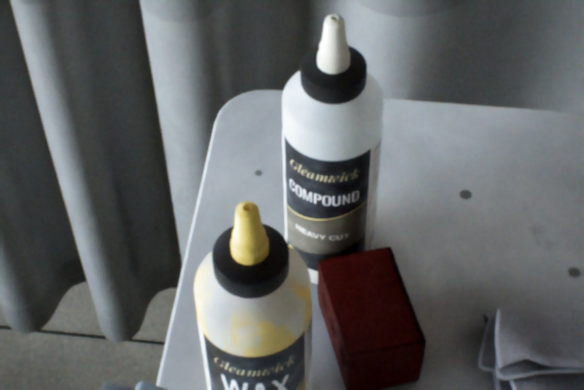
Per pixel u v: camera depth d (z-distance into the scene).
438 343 0.723
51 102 1.138
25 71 1.249
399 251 0.772
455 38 1.050
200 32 1.037
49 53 1.087
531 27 1.095
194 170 1.197
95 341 1.593
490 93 1.151
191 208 1.252
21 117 1.299
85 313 1.625
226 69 1.101
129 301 1.458
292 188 0.689
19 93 1.270
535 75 1.148
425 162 0.826
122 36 1.196
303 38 1.166
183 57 1.059
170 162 1.212
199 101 1.108
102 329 1.518
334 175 0.659
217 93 1.111
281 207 0.801
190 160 1.184
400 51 1.042
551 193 0.804
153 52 1.076
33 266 1.445
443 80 1.087
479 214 0.792
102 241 1.331
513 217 0.790
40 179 1.391
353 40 1.069
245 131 0.851
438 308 0.741
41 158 1.365
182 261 1.379
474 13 1.039
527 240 0.776
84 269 1.409
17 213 1.361
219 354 0.573
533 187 0.808
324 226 0.699
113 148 1.280
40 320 1.521
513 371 0.672
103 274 1.383
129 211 1.384
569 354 0.670
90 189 1.252
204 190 0.813
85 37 1.126
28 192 1.378
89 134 1.195
